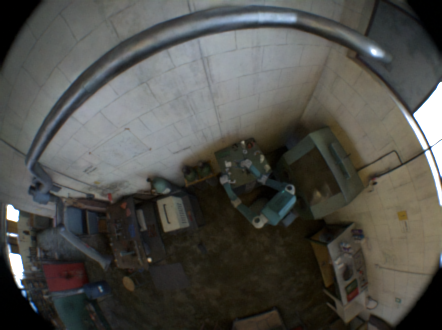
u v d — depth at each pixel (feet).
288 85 3.944
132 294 5.459
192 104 3.474
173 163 5.834
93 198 5.527
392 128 1.748
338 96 3.479
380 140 2.317
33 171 1.312
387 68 1.341
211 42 2.107
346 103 3.259
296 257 6.076
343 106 3.452
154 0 0.960
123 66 1.406
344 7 1.059
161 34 1.247
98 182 4.543
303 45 2.524
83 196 4.864
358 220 3.773
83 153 2.910
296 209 5.086
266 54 2.689
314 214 3.757
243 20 1.384
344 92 3.130
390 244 1.707
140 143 3.902
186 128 4.234
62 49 0.646
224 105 3.949
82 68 1.255
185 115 3.731
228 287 5.814
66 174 3.038
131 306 4.837
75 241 2.432
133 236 5.163
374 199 2.863
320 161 5.096
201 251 6.827
